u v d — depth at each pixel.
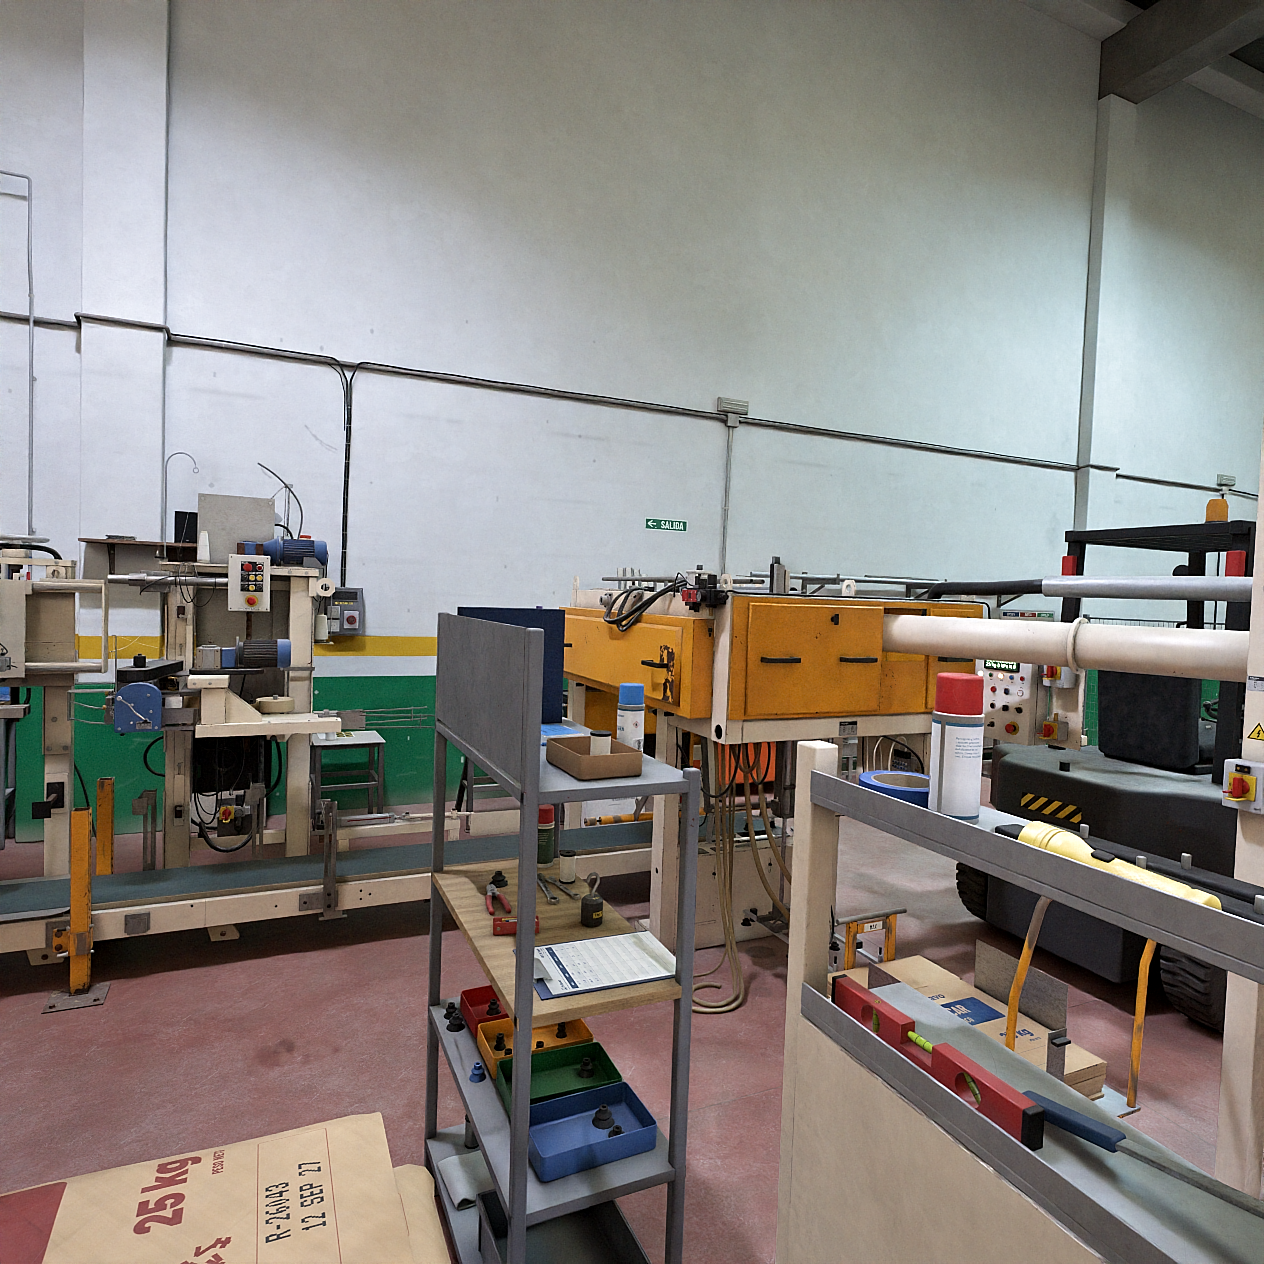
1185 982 3.157
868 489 7.923
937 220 8.124
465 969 3.554
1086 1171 0.758
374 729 6.058
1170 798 3.290
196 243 5.415
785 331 7.425
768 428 7.399
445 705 2.108
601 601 4.324
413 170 5.978
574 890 2.122
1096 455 9.063
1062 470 9.073
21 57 4.973
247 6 5.472
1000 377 8.599
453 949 3.746
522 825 1.470
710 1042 3.041
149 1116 2.515
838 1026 0.983
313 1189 0.923
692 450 7.078
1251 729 2.231
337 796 5.970
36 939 3.215
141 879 3.604
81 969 3.216
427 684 6.208
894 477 8.054
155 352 5.211
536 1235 1.924
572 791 1.503
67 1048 2.860
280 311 5.650
